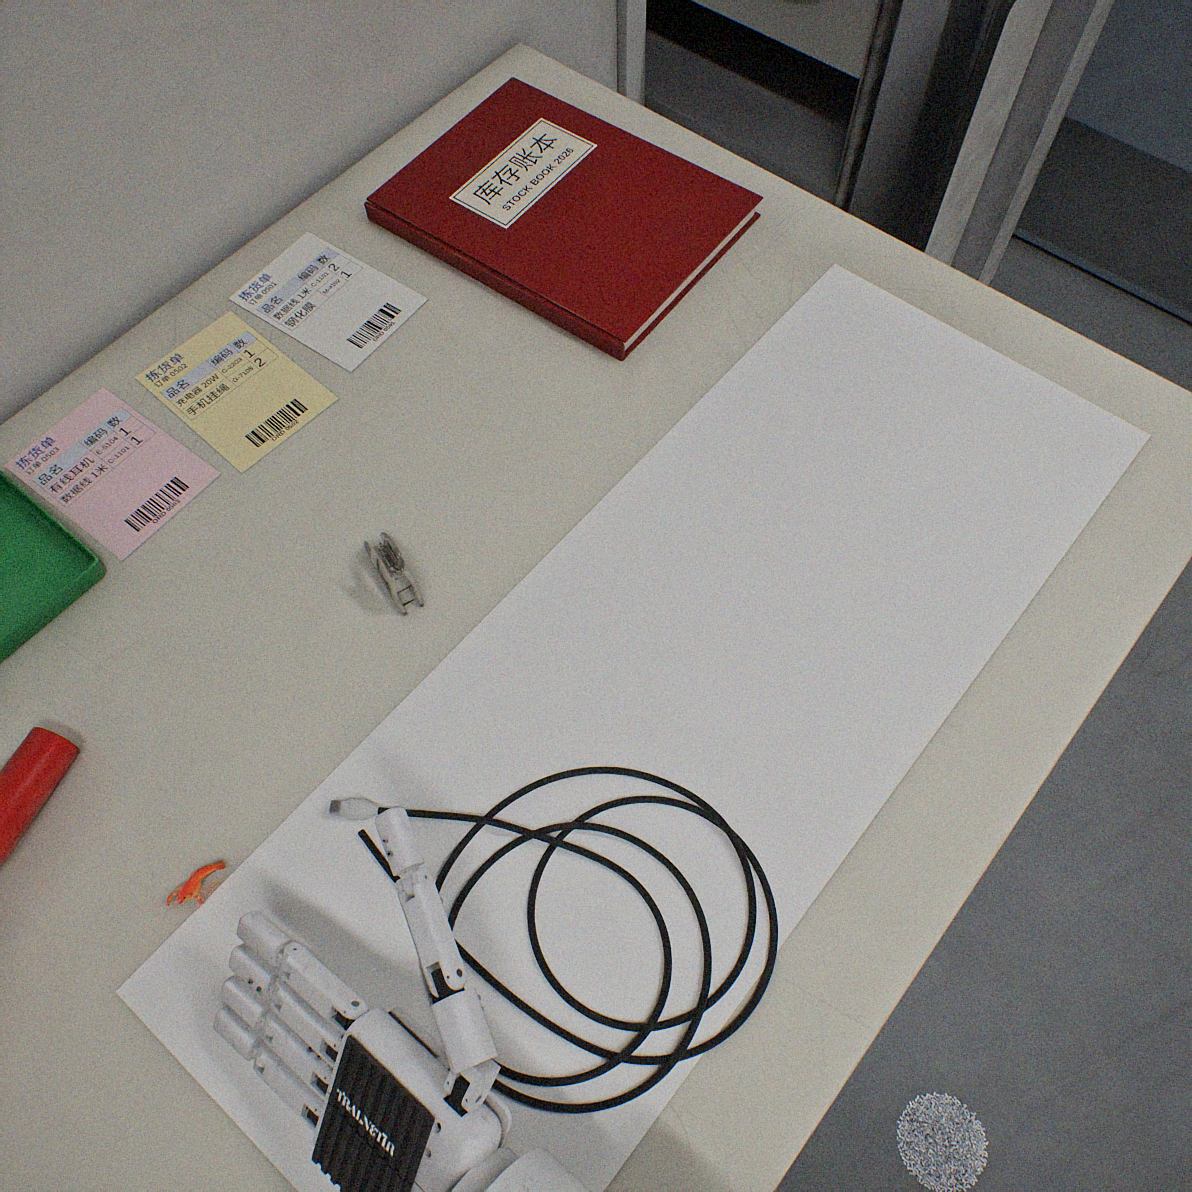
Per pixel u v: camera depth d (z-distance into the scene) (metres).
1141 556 0.681
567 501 0.710
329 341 0.780
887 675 0.643
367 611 0.672
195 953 0.572
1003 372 0.754
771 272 0.807
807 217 0.835
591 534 0.695
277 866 0.594
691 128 1.178
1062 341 0.769
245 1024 0.528
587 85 0.917
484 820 0.595
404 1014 0.482
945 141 1.280
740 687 0.641
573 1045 0.546
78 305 0.752
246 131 0.779
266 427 0.743
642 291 0.774
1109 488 0.705
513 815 0.605
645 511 0.703
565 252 0.794
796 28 1.000
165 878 0.593
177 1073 0.544
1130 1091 1.247
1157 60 1.539
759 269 0.809
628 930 0.573
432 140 0.887
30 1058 0.549
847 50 0.981
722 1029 0.550
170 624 0.670
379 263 0.819
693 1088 0.536
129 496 0.717
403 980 0.563
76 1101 0.539
